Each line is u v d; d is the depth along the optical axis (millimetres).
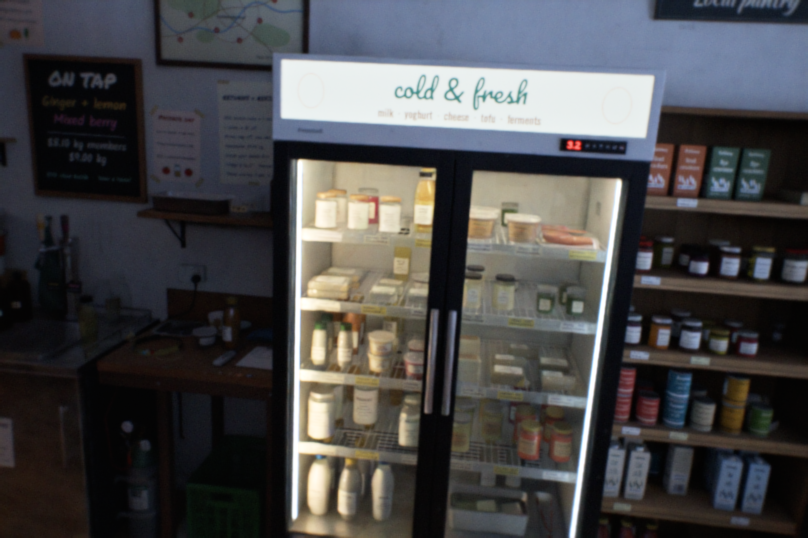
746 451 2426
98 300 2844
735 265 2159
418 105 1805
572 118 1761
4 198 2787
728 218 2406
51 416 2281
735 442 2266
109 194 2702
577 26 2340
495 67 1748
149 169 2673
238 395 2248
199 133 2608
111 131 2637
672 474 2431
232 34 2492
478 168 1819
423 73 1783
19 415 2297
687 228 2433
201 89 2568
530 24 2359
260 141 2583
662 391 2421
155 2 2493
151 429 2804
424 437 2035
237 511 2686
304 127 1852
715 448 2441
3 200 2790
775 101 2316
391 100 1811
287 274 1969
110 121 2628
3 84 2667
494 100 1776
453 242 1877
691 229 2432
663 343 2250
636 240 1810
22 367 2243
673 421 2305
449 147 1813
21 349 2348
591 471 1990
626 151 1756
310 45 2475
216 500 2433
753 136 2330
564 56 2369
